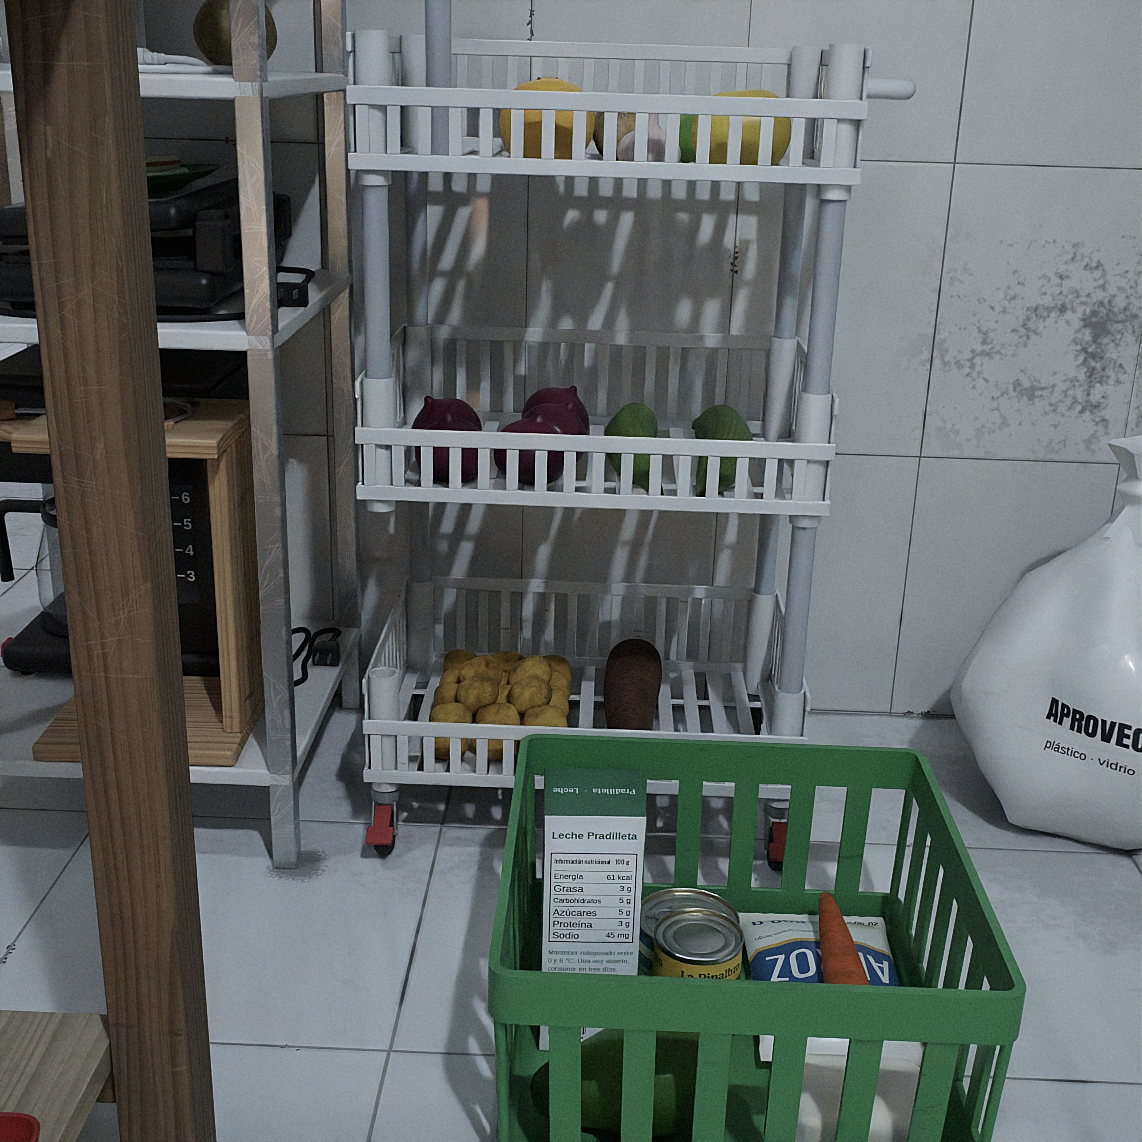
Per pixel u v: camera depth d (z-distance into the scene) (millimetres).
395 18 1393
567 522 1566
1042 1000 1139
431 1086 1024
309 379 1520
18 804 1385
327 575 1597
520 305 1486
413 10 1390
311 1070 1037
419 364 1412
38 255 658
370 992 1124
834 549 1567
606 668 1472
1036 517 1547
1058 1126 1003
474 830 1363
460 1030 1084
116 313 666
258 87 1057
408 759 1330
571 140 1129
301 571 1596
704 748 1176
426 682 1533
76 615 720
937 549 1563
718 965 1038
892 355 1491
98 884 774
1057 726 1310
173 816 768
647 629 1607
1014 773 1337
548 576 1589
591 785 1031
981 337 1482
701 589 1512
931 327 1480
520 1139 971
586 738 1178
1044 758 1318
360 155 1104
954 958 1018
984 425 1514
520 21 1390
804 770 1180
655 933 1062
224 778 1259
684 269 1467
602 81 1407
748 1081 1033
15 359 1378
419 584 1492
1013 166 1422
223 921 1210
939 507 1547
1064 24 1375
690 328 1488
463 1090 1021
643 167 1100
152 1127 830
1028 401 1503
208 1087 861
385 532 1577
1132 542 1308
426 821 1377
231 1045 1060
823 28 1384
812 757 1176
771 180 1100
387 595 1603
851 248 1455
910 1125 909
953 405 1507
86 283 662
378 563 1590
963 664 1388
